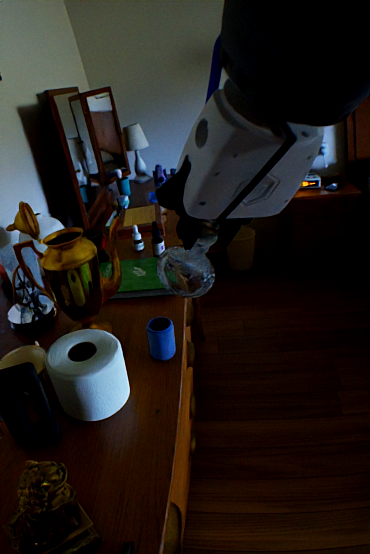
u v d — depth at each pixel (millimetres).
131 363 583
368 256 1745
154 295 731
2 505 418
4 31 1170
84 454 455
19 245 609
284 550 821
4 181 1115
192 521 1050
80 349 527
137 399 511
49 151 1469
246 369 1558
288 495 977
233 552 895
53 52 1631
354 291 1680
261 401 1372
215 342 1795
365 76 113
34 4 1461
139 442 444
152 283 739
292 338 1601
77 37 2019
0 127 1111
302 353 1493
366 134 1576
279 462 1101
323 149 1755
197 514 1066
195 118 2050
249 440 1238
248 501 1028
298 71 130
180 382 510
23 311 790
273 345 1616
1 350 733
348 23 92
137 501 371
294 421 1217
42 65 1481
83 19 1938
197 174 240
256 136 193
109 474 416
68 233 625
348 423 1084
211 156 218
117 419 490
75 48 2007
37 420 536
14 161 1183
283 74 137
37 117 1384
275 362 1520
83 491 405
